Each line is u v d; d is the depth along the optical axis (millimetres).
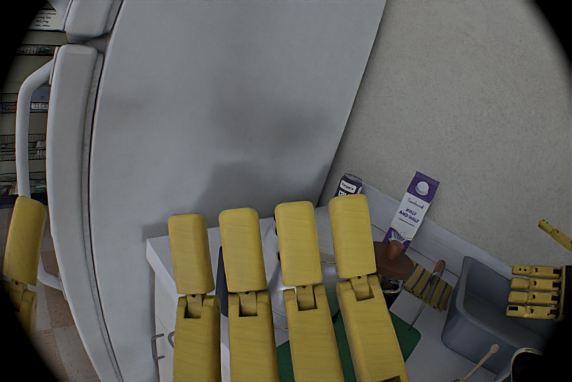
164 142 422
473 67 587
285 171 701
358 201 94
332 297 326
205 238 95
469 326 328
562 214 435
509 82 521
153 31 316
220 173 546
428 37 662
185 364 68
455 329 347
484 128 590
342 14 580
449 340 354
